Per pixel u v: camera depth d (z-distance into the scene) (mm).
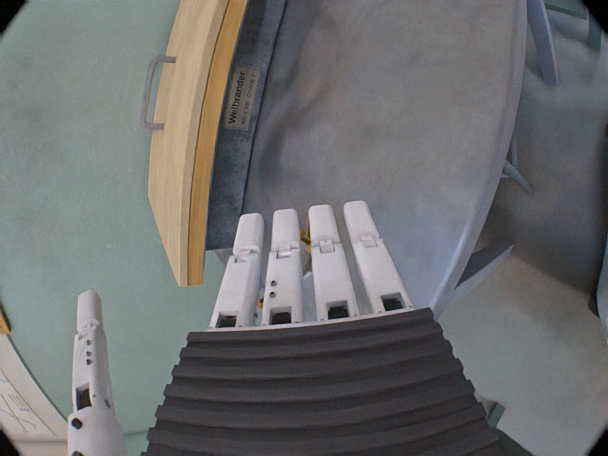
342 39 182
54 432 545
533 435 513
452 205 134
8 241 348
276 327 80
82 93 362
